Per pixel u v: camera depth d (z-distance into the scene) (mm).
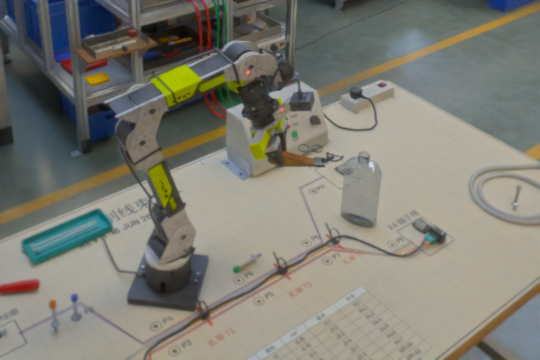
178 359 1268
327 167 1821
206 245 1542
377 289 1435
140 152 1242
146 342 1300
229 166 1810
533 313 2457
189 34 3856
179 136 3438
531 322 2420
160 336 1314
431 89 3936
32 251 1507
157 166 1275
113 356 1271
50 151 3295
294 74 4053
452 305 1400
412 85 3974
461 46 4467
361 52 4353
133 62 3321
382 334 1330
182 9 3369
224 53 1341
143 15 3268
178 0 3436
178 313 1365
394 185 1757
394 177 1788
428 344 1311
